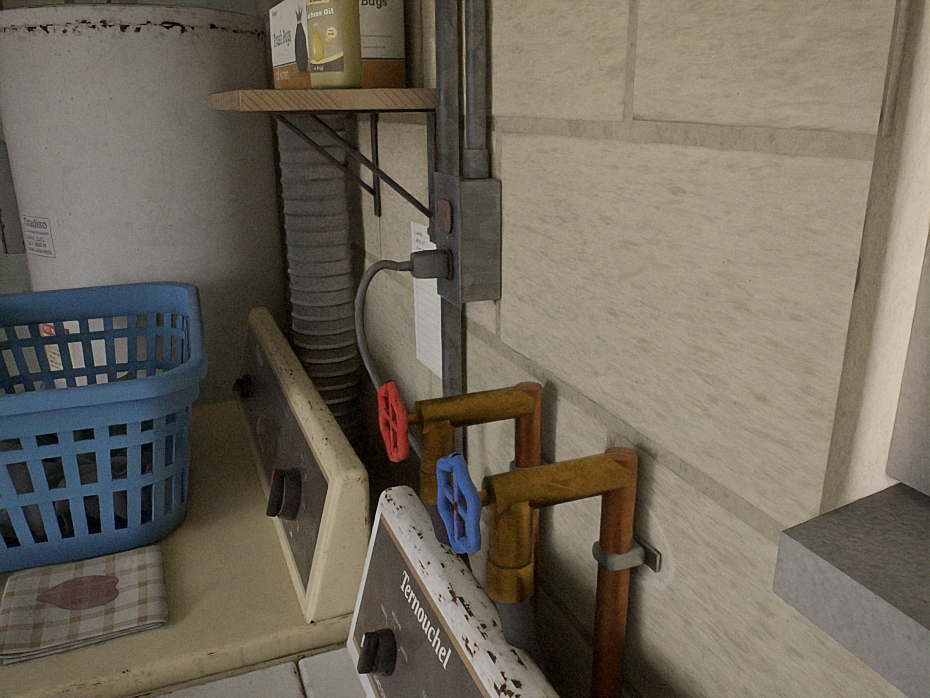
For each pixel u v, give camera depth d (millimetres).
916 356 356
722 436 435
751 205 390
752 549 423
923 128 324
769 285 386
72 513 851
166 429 861
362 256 1172
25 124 1275
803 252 362
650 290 482
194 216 1347
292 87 890
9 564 853
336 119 1060
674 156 442
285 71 908
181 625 779
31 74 1237
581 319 567
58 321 1202
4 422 776
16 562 854
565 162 559
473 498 430
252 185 1432
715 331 429
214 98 916
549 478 469
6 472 804
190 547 917
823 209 348
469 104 656
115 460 969
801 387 374
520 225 642
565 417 614
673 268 457
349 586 779
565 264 579
